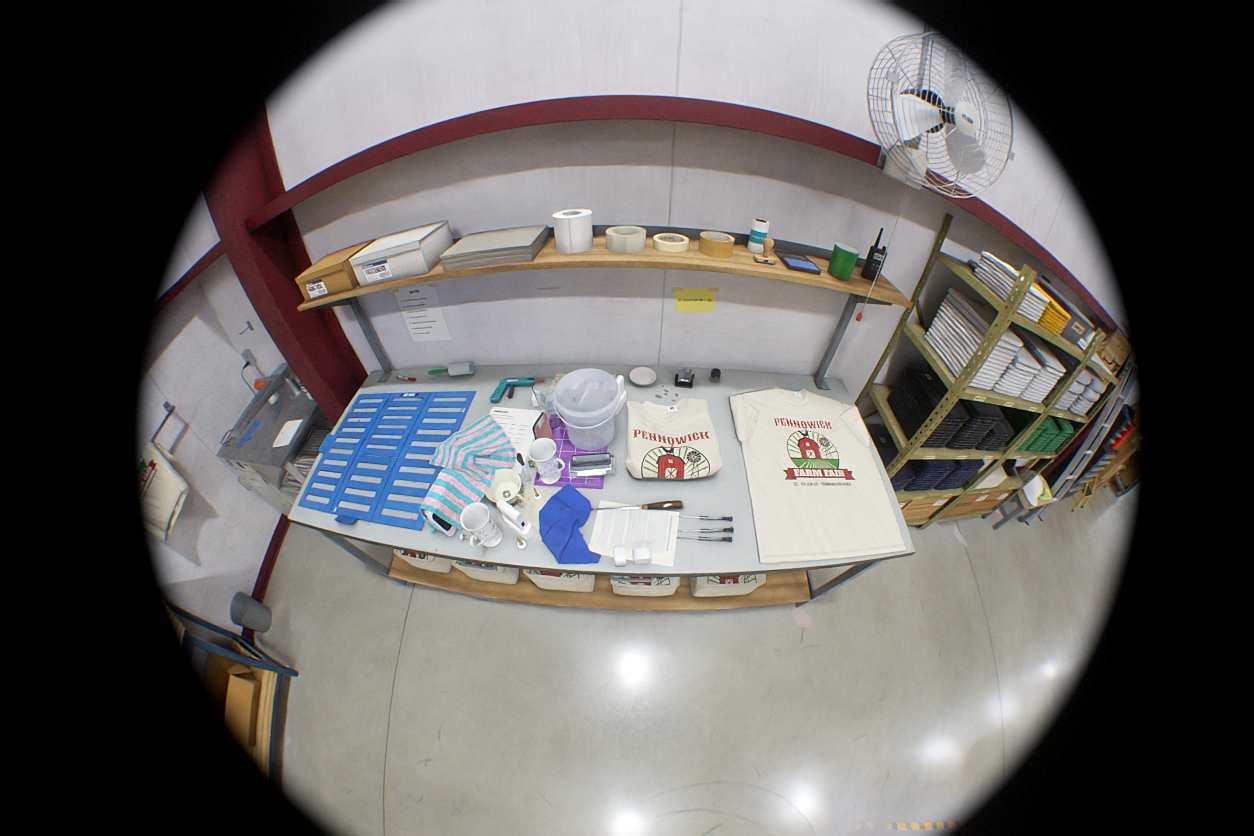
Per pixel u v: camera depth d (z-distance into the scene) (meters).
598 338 1.340
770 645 1.469
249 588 1.192
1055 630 1.081
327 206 0.752
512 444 1.125
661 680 1.374
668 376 1.363
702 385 1.335
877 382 1.450
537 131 0.718
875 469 1.085
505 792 0.946
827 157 0.728
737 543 0.921
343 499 0.935
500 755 1.073
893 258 0.955
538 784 0.999
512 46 0.486
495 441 1.126
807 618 1.547
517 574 1.490
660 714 1.265
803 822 0.818
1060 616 1.135
